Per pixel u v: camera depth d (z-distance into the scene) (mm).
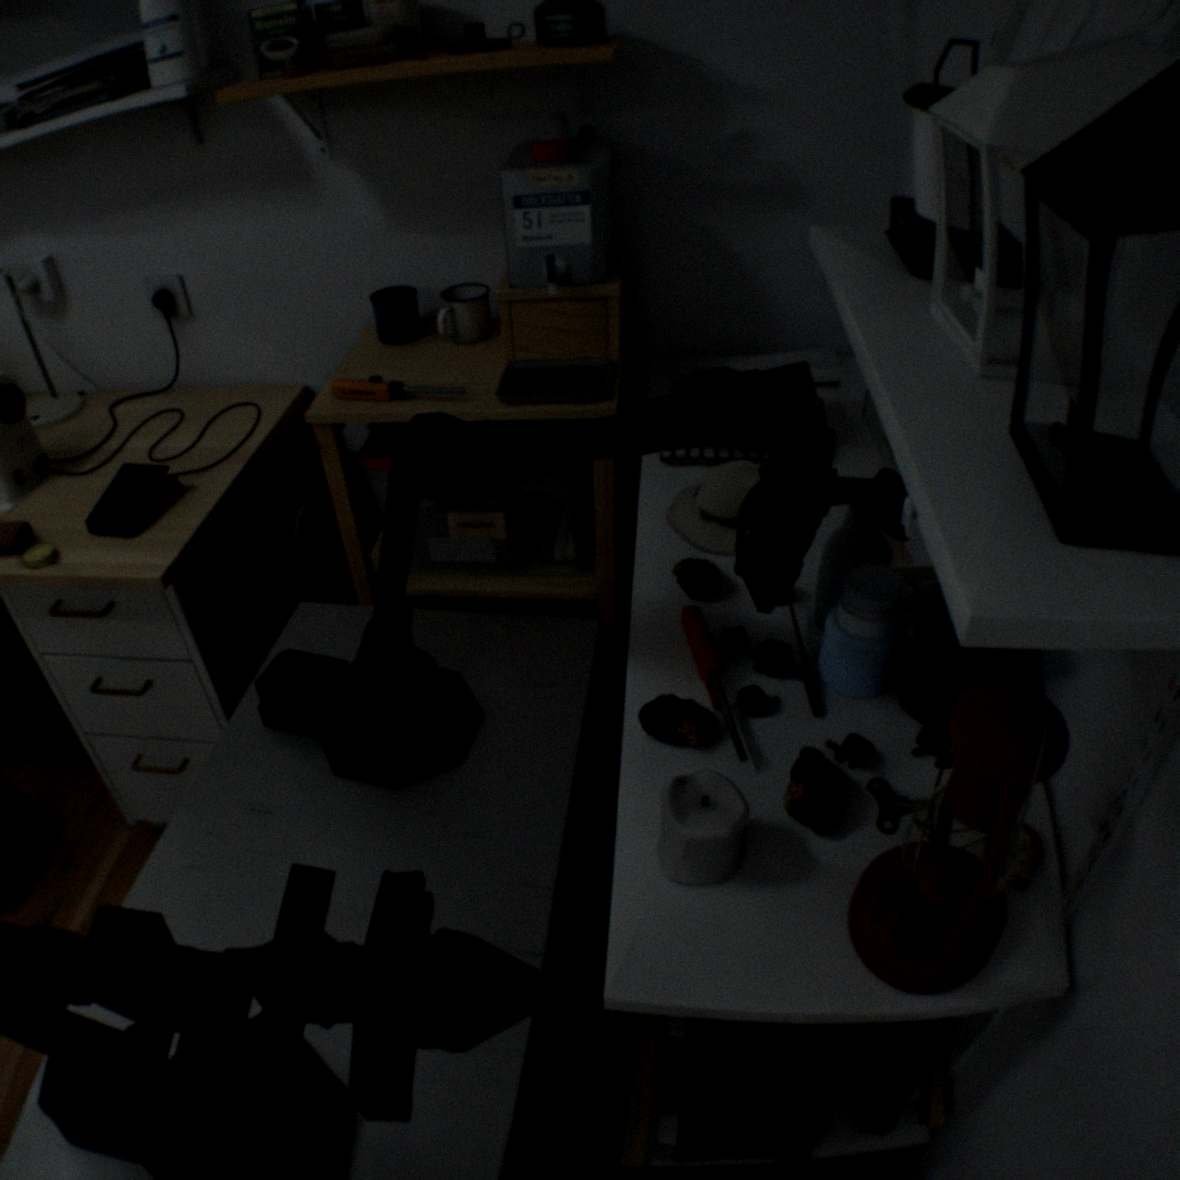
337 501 1487
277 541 1680
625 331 1483
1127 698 602
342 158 1487
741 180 1388
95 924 567
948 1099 852
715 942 700
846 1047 934
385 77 1179
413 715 1045
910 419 501
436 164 1466
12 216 1652
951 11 877
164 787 1676
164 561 1308
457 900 918
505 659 1202
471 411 1317
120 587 1304
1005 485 439
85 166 1565
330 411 1372
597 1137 1272
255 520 1588
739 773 831
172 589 1329
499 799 1015
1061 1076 603
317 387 1782
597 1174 1221
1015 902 675
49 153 1553
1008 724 518
